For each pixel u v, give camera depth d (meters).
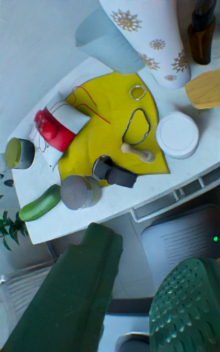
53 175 0.405
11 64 0.304
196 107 0.235
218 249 0.684
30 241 1.382
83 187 0.299
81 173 0.363
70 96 0.393
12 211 1.380
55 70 0.401
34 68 0.358
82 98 0.374
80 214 0.362
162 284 0.063
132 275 1.158
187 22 0.222
